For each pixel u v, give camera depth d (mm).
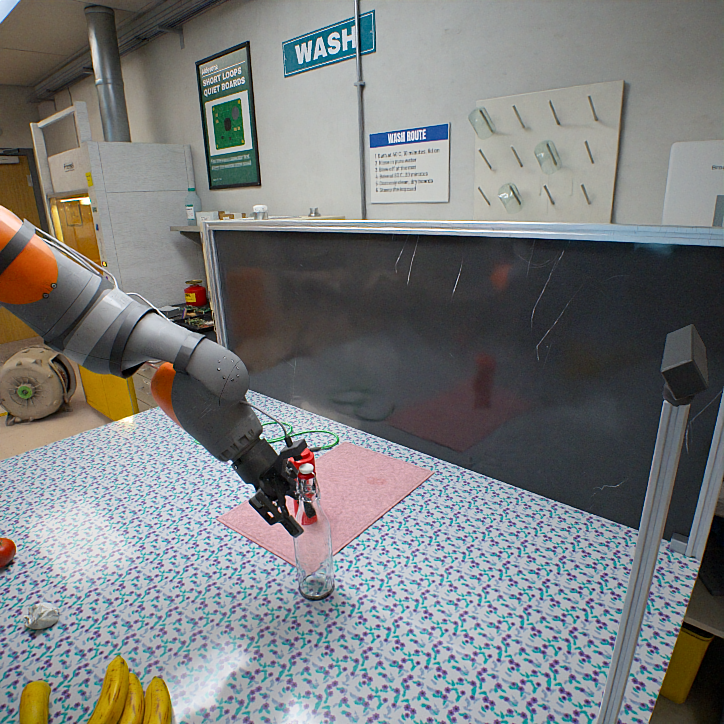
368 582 929
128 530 1096
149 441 1515
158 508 1176
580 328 1008
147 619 853
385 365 1399
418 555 995
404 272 1267
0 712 682
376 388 1447
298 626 834
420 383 1331
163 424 1631
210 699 707
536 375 1101
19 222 684
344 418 1578
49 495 1237
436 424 1332
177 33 2852
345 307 1442
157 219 3033
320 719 676
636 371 956
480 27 1715
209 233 1766
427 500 1177
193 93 2938
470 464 1292
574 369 1039
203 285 3363
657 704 1363
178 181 3084
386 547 1022
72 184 3083
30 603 888
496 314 1127
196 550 1028
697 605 1212
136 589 923
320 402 1637
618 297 942
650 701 675
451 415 1291
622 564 943
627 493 1032
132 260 2968
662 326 903
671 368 380
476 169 1858
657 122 1443
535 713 671
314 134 2377
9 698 704
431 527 1079
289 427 1581
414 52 1911
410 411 1382
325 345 1545
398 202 2150
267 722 673
